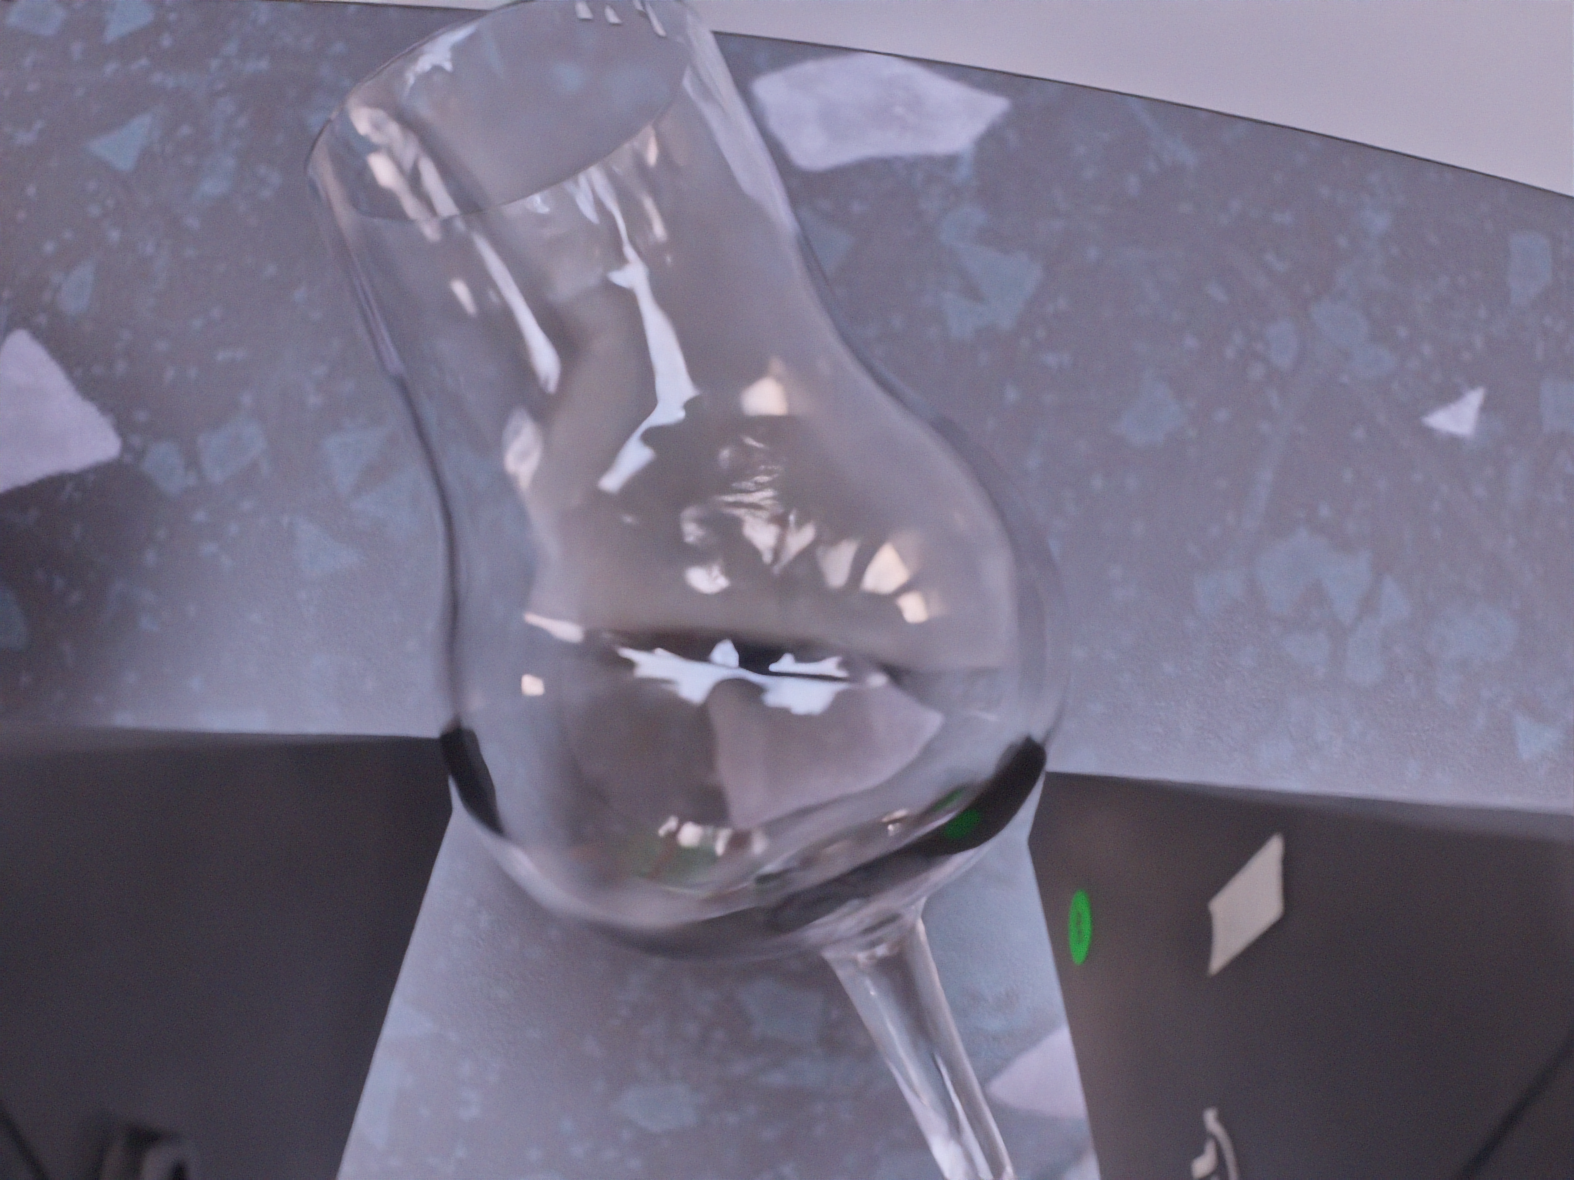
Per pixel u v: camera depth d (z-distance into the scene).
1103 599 0.165
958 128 0.168
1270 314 0.168
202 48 0.165
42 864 0.051
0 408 0.161
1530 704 0.166
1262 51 0.150
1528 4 0.126
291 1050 0.084
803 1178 0.159
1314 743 0.165
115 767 0.058
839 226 0.166
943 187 0.167
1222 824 0.081
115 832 0.058
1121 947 0.101
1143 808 0.098
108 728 0.082
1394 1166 0.054
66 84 0.164
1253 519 0.166
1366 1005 0.059
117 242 0.163
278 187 0.164
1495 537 0.167
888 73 0.168
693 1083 0.160
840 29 0.162
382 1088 0.158
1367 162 0.169
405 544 0.162
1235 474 0.166
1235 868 0.079
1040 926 0.162
